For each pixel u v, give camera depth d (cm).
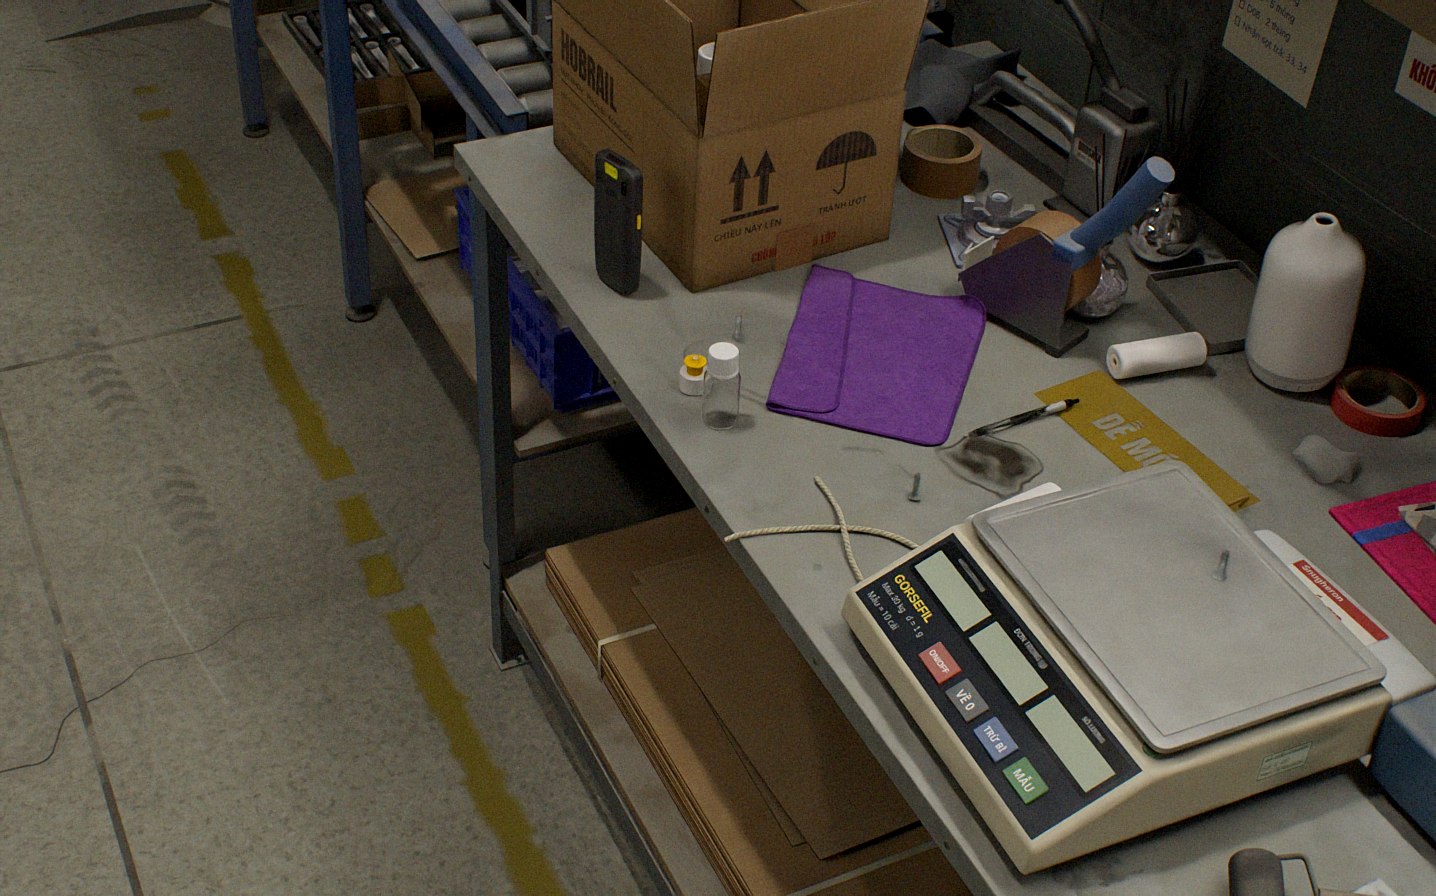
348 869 248.3
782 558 171.7
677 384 192.0
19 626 281.3
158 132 398.7
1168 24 222.1
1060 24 241.8
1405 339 198.7
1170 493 165.5
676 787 234.6
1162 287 208.2
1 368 331.4
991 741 147.1
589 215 217.1
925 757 153.3
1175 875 144.7
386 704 271.8
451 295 311.6
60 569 291.4
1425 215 191.9
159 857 248.6
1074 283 192.6
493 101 245.6
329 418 323.9
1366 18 192.9
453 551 298.3
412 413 325.9
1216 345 199.1
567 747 266.7
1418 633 167.2
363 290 343.6
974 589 157.6
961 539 161.5
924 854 223.8
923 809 150.8
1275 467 185.1
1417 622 168.3
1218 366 198.3
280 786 259.0
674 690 243.5
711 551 264.5
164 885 245.1
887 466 182.9
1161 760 142.3
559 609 264.4
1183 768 142.0
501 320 246.0
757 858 222.3
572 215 216.9
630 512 307.4
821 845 223.0
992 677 151.3
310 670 276.5
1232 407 192.7
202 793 257.4
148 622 283.1
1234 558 159.0
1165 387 195.0
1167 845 147.0
